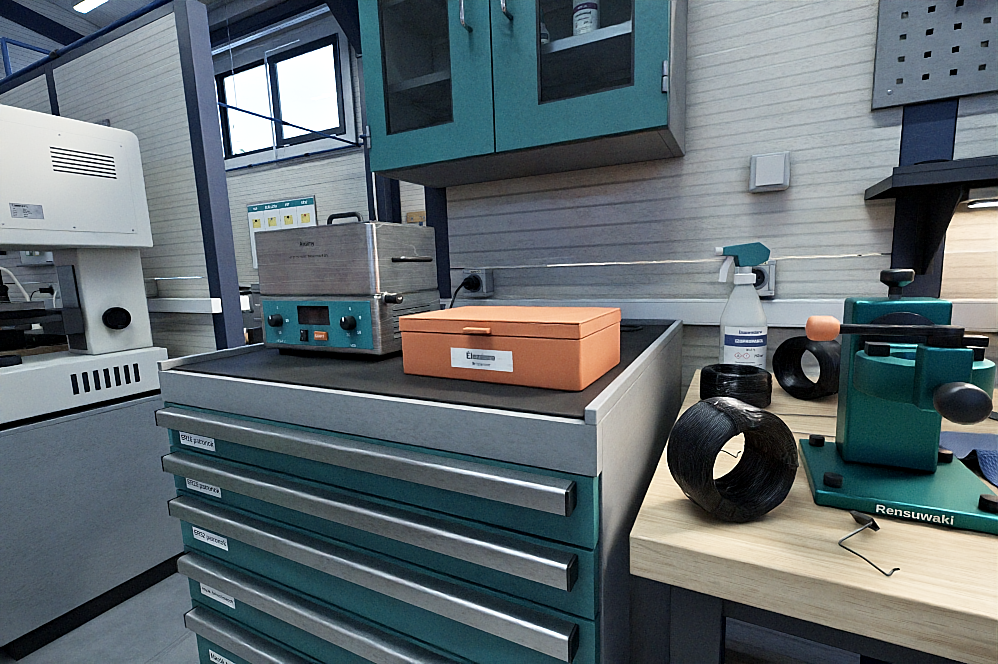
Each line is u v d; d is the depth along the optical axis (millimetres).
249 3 5134
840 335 974
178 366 750
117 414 1609
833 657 1065
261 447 610
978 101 834
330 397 570
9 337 1833
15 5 5122
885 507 427
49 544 1461
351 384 590
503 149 965
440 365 604
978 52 813
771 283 975
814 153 951
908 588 337
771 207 997
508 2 917
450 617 502
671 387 892
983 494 414
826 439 615
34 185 1461
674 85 870
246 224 5827
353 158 4916
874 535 402
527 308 687
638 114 838
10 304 1468
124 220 1675
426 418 507
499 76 947
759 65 972
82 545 1534
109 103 2063
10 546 1382
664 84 807
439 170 1119
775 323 989
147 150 1986
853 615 345
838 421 536
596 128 875
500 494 450
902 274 472
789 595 363
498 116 960
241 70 5520
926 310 458
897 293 482
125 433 1632
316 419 587
